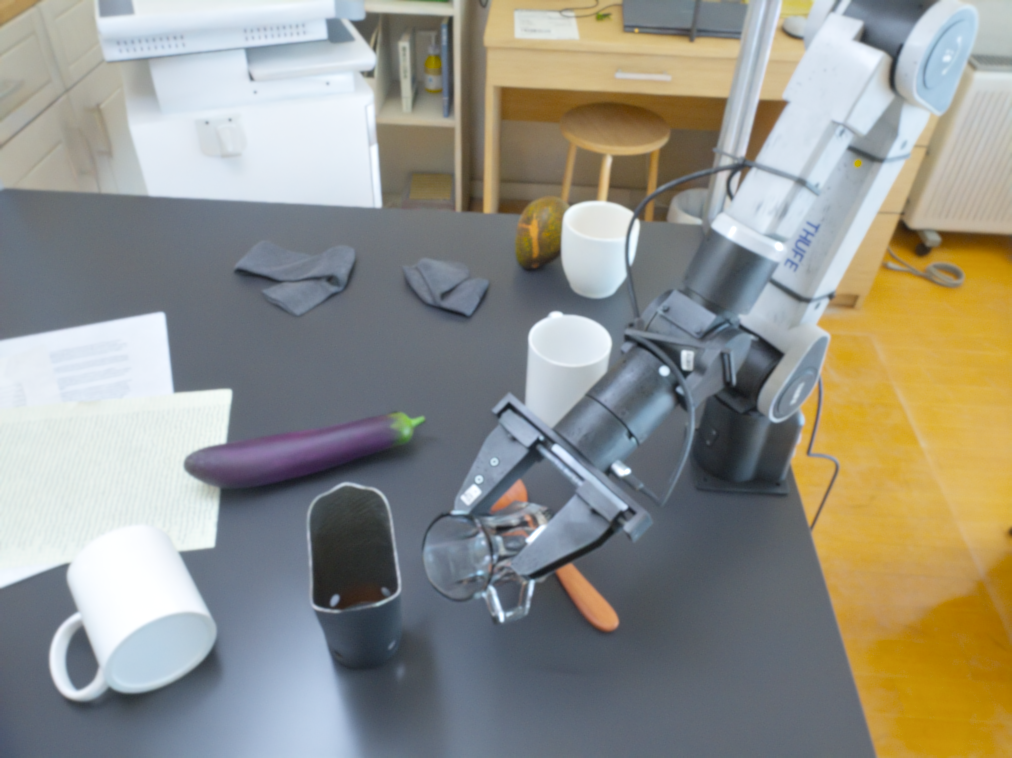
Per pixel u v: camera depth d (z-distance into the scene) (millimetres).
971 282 2454
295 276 1022
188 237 1096
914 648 1514
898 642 1522
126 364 894
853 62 538
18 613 659
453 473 787
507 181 2726
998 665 1492
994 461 1887
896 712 1418
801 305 669
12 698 605
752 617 676
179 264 1046
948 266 2483
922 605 1585
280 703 608
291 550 714
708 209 1117
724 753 590
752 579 704
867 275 2233
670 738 597
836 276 667
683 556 721
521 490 763
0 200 1155
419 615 668
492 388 882
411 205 2647
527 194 2745
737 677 635
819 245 649
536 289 1026
